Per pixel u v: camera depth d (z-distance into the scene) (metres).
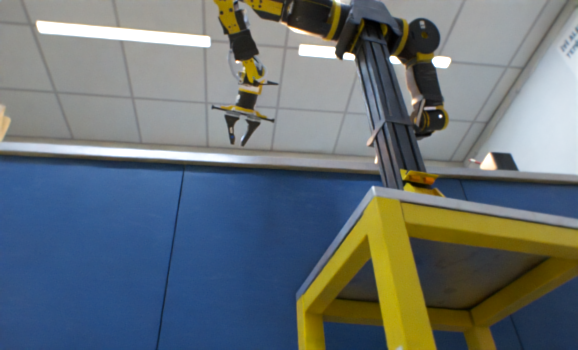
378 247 0.488
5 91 3.443
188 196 1.044
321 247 1.000
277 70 3.392
